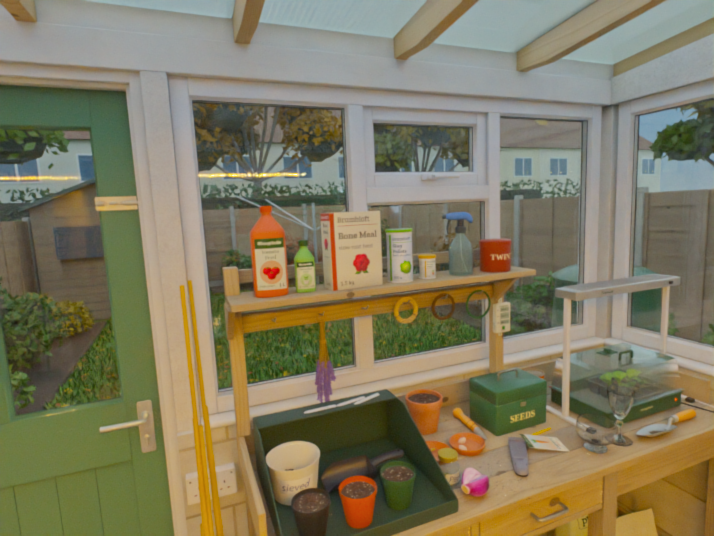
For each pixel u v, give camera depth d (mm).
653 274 1663
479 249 1606
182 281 1307
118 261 1303
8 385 1242
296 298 1190
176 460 1374
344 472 1228
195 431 880
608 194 1960
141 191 1258
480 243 1504
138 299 1334
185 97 1280
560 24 1493
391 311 1484
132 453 1374
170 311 1303
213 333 1400
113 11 1178
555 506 1198
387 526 1000
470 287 1599
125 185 1289
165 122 1245
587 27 1399
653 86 1721
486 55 1642
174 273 1296
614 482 1277
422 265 1405
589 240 1971
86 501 1345
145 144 1249
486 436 1422
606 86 1876
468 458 1303
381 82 1482
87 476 1339
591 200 1947
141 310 1341
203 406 889
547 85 1754
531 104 1765
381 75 1479
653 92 1723
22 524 1286
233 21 1275
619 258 1950
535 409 1466
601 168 1981
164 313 1316
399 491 1065
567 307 1451
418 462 1247
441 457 1171
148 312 1349
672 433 1392
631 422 1472
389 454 1238
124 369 1340
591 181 1936
